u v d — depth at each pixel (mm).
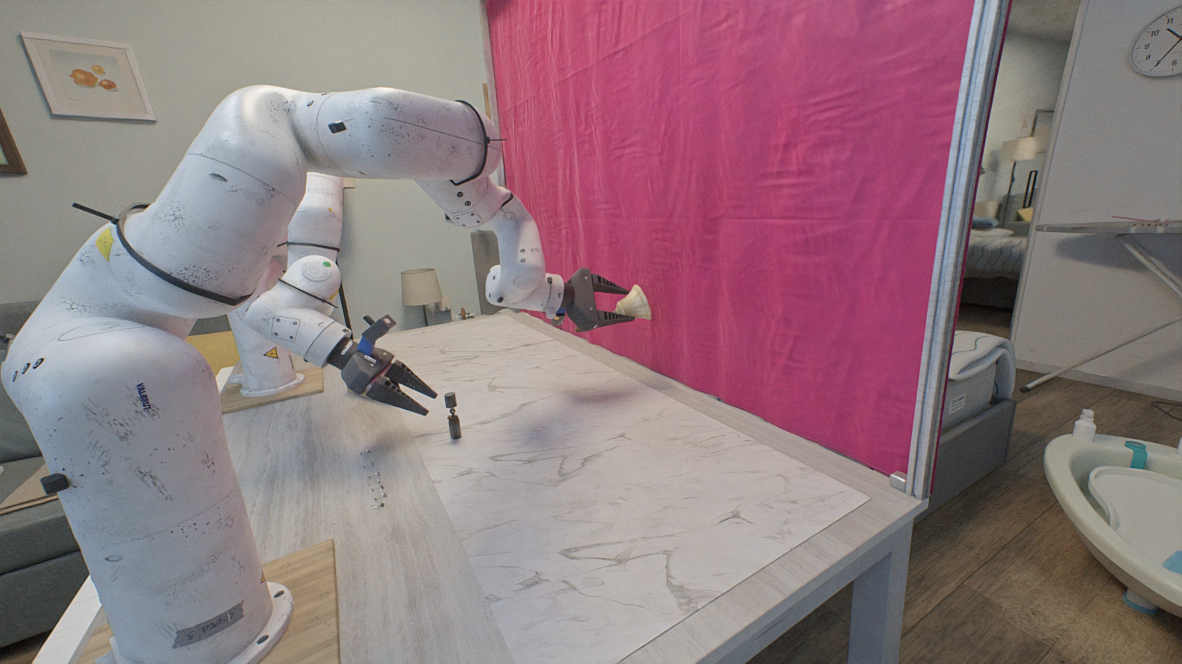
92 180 1926
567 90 1202
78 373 331
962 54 501
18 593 1375
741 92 741
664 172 936
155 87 1962
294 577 524
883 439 647
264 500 687
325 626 459
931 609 1333
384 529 605
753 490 635
